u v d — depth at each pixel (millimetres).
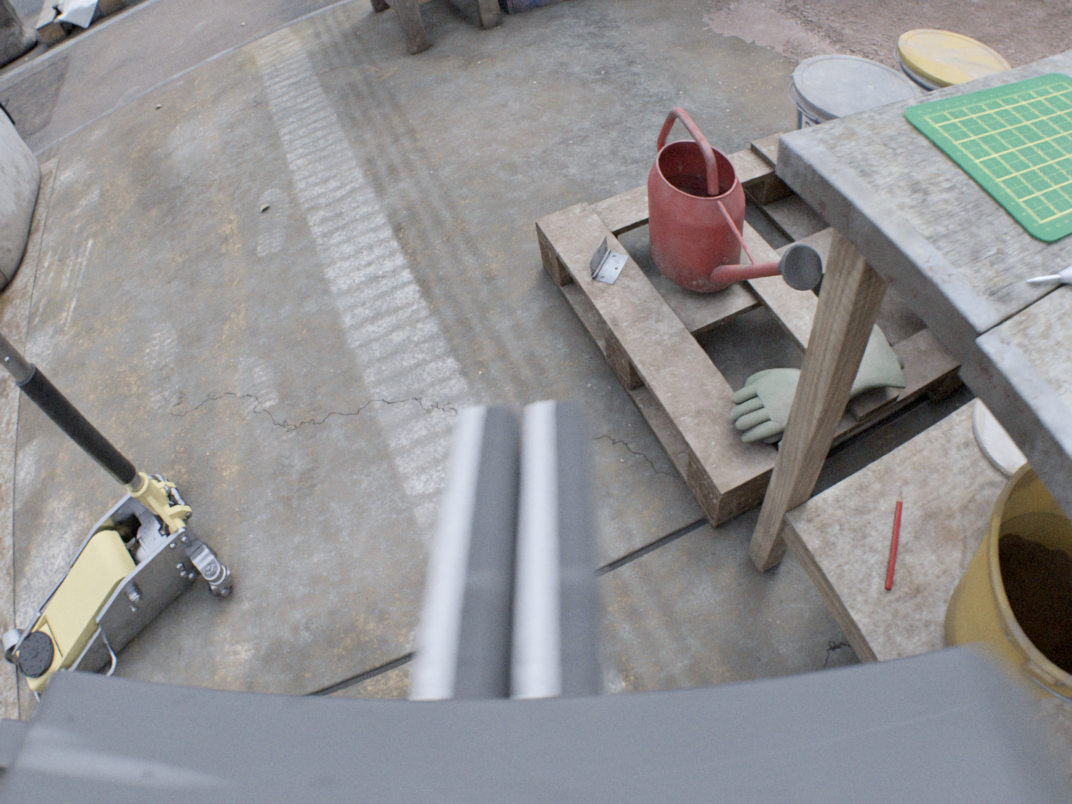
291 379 1531
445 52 2272
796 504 946
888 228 440
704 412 1168
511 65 2151
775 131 1789
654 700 55
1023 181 448
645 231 1626
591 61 2102
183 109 2416
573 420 109
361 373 1509
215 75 2539
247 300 1701
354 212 1825
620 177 1749
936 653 54
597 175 1765
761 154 1532
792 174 516
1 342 805
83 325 1778
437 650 74
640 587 1165
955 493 914
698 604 1133
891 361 1097
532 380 1434
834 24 2127
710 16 2211
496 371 1459
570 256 1411
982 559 676
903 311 1371
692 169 1317
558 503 93
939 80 1279
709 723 52
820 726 51
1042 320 380
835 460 1236
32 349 1770
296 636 1195
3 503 1458
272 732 54
